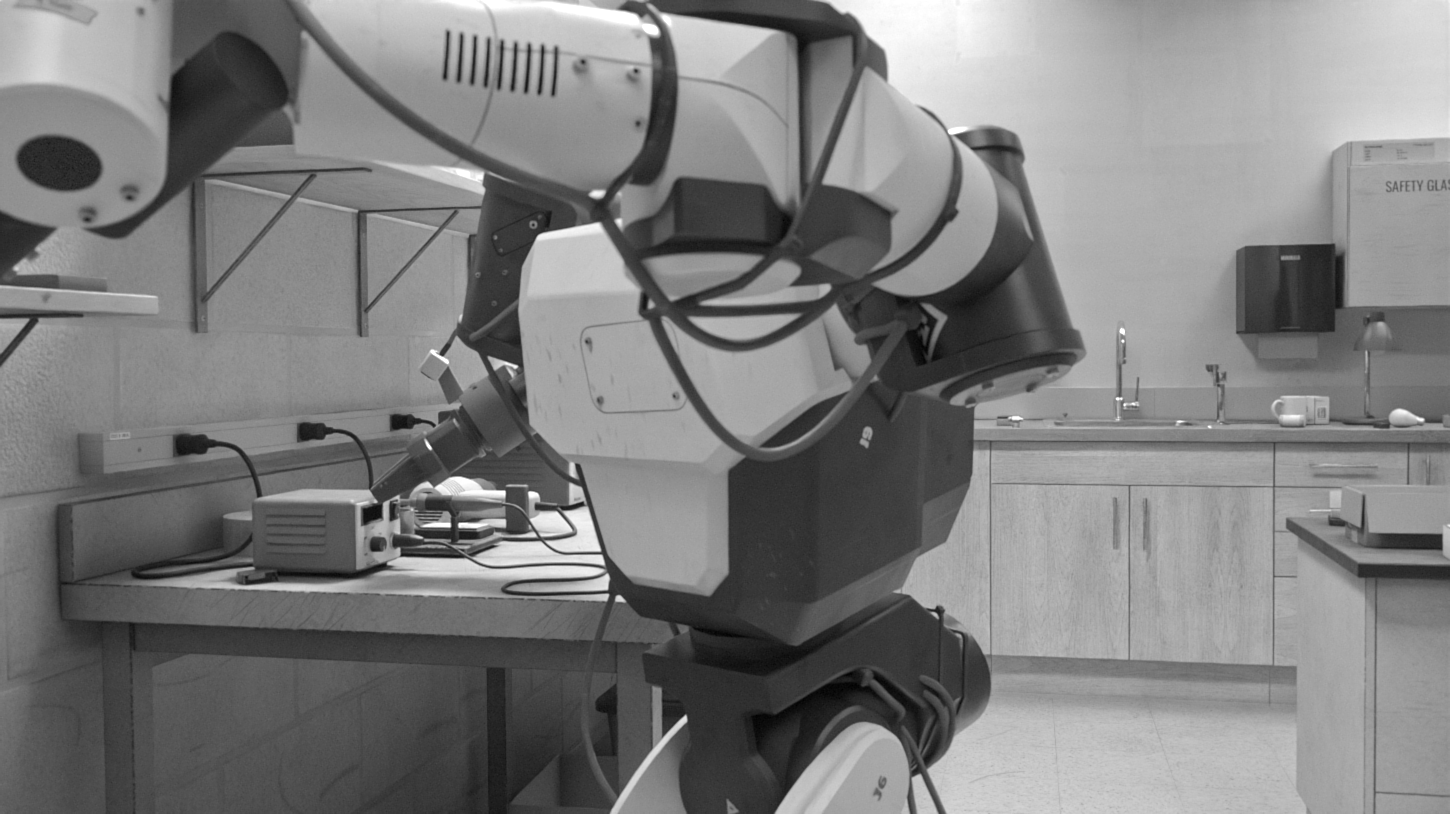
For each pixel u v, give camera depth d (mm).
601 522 982
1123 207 4965
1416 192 4507
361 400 2277
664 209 558
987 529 4534
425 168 1863
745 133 548
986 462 4528
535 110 512
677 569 937
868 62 612
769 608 921
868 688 1063
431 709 2541
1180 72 4907
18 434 1502
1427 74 4726
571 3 3331
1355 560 2623
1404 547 2776
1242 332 4766
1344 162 4606
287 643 1533
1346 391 4804
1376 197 4535
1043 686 4573
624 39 526
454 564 1671
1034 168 5031
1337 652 2854
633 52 524
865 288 813
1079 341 792
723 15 578
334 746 2186
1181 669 4473
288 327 2056
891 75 5137
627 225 587
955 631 1119
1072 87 4992
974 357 776
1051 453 4481
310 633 1526
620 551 975
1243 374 4891
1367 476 4268
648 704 1435
